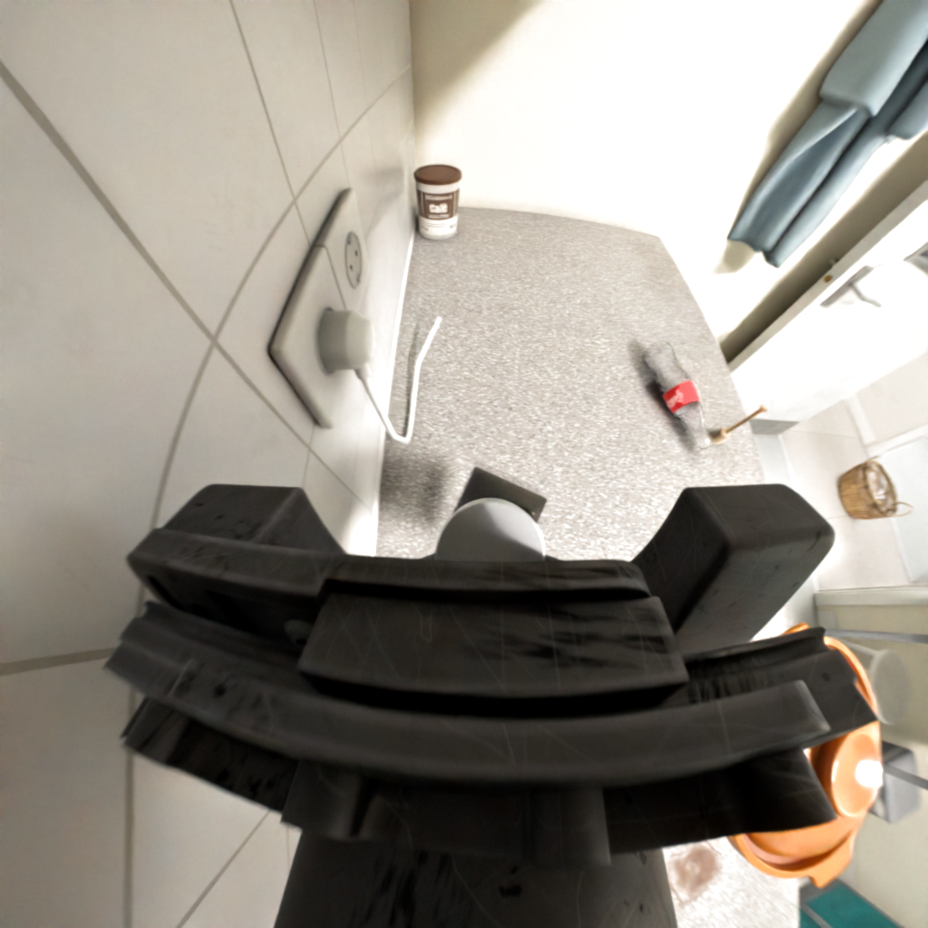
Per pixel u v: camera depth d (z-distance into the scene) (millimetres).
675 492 393
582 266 560
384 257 354
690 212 577
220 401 101
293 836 108
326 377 184
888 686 587
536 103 420
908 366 1158
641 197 573
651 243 622
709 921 168
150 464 70
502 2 270
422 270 534
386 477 391
